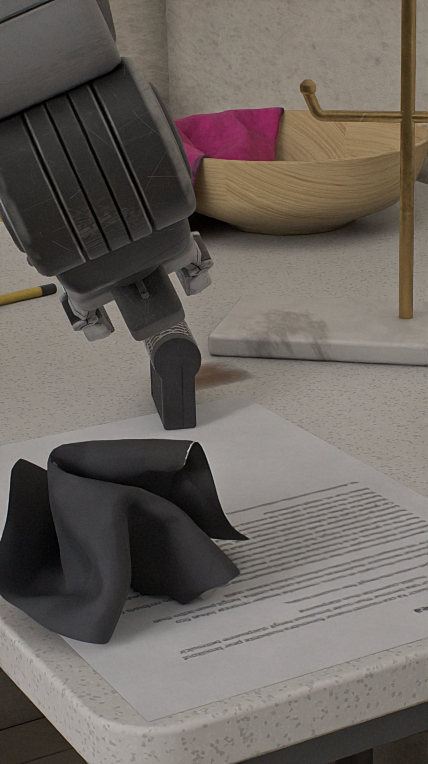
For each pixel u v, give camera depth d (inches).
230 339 40.09
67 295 26.25
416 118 39.32
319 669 25.47
